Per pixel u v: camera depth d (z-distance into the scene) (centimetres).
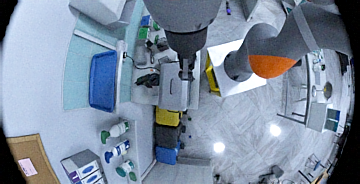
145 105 118.3
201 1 7.8
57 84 29.2
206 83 160.6
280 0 114.4
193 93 77.8
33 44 13.1
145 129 118.0
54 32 22.9
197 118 161.3
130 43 83.4
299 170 79.9
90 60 47.9
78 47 38.6
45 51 20.6
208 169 125.3
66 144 29.7
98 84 47.6
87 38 41.9
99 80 47.5
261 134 132.6
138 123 103.6
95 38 47.3
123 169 58.0
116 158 66.3
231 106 149.5
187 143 162.7
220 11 158.1
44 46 19.5
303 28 10.4
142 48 90.1
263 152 127.3
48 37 20.4
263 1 133.9
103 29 53.0
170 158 124.0
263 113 134.8
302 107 108.6
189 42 14.9
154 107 142.8
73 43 35.0
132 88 90.5
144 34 84.3
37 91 18.1
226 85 69.2
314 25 6.7
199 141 158.3
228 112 150.2
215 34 159.6
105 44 55.8
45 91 22.5
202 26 11.4
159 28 84.9
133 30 84.5
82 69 43.2
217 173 145.7
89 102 46.9
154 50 87.0
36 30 12.5
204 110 159.4
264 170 120.4
